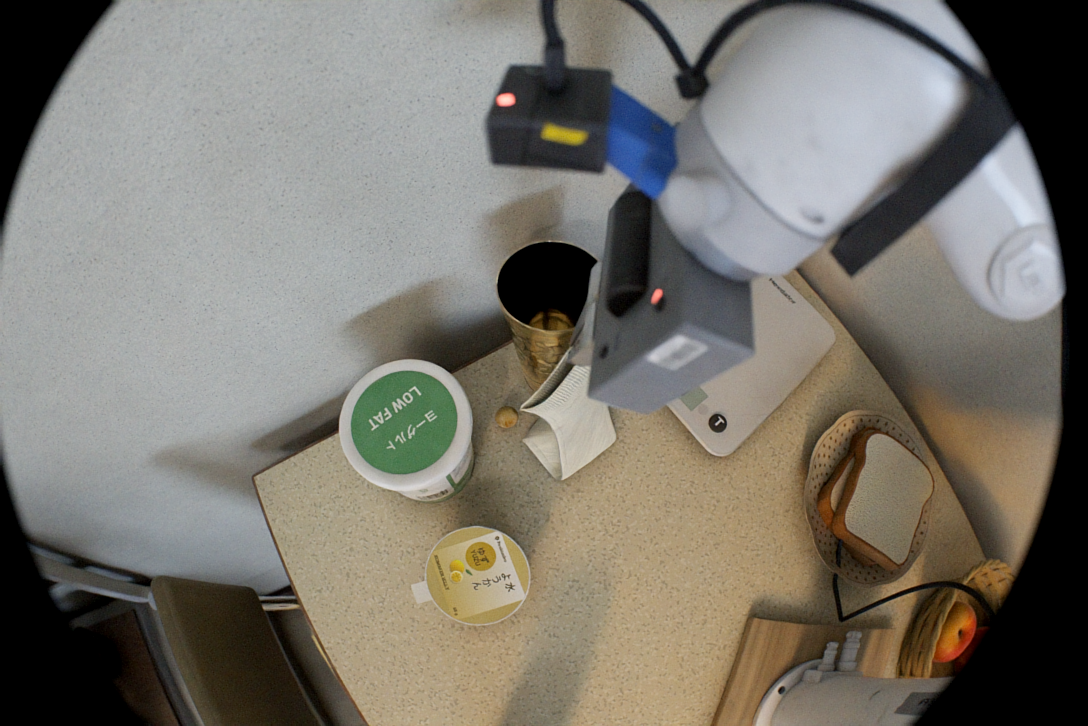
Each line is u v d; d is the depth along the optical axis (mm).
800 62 108
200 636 314
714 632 379
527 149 164
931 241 391
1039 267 85
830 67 100
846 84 99
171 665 503
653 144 164
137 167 205
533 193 434
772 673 337
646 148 163
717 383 484
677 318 177
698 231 177
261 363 407
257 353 395
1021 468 325
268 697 341
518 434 484
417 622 393
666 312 187
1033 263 86
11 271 168
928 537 371
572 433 419
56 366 246
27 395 233
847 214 138
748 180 144
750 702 325
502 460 472
